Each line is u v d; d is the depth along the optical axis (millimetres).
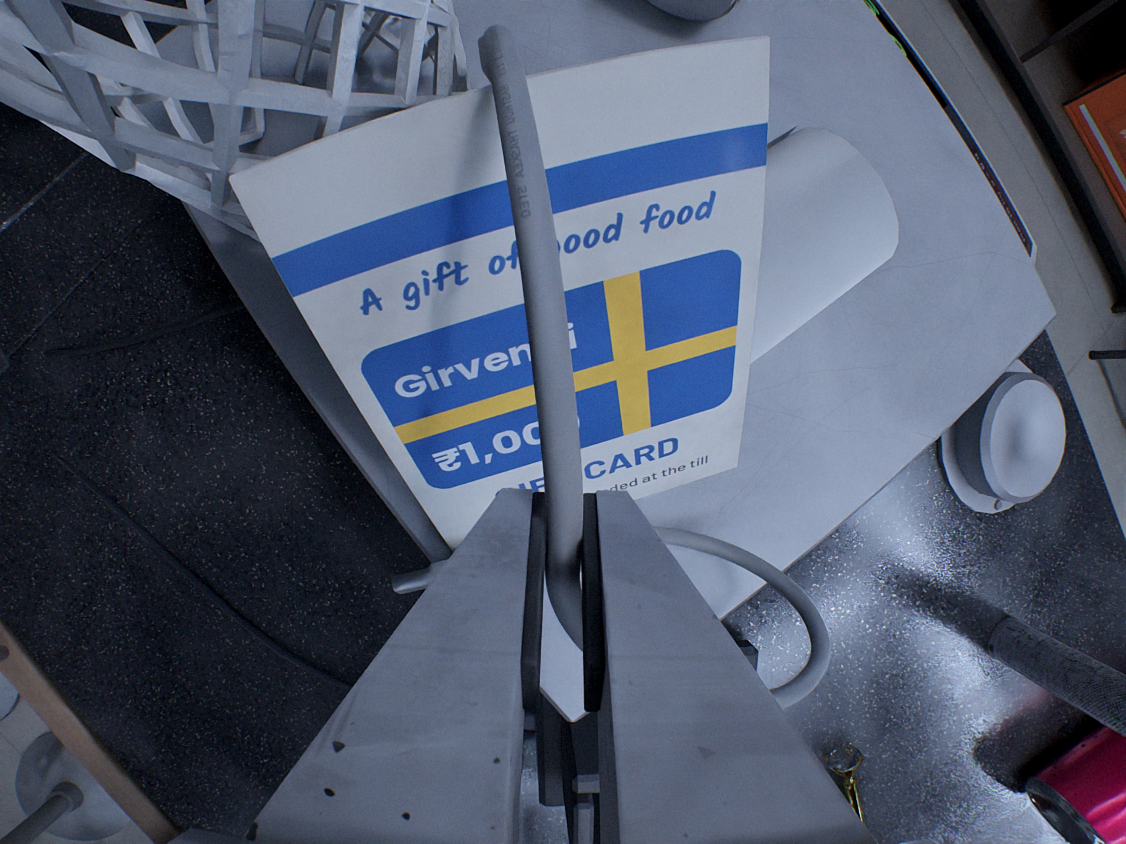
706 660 63
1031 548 312
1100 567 319
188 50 172
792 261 146
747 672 61
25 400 263
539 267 76
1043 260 1238
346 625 286
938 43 1174
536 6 180
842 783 305
